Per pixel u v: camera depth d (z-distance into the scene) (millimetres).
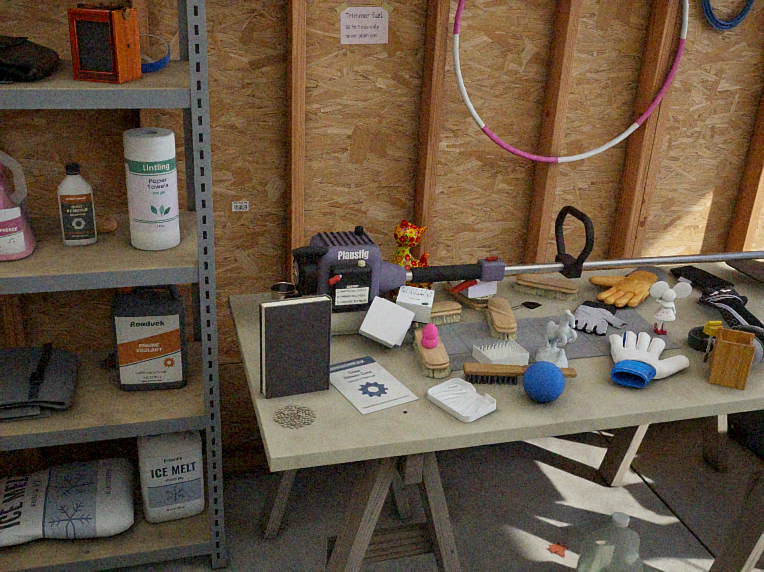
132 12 1740
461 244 2641
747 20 2597
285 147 2352
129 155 1873
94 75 1734
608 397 1784
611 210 2747
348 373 1823
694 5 2525
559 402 1754
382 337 1894
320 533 2415
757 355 1897
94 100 1681
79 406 2061
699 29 2563
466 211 2598
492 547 2395
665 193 2779
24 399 1976
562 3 2363
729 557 2184
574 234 2745
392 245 2574
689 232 2874
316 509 2515
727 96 2691
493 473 2729
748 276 2499
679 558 2389
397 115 2406
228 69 2221
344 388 1761
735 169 2819
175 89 1718
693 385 1851
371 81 2343
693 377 1886
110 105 1693
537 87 2492
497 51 2410
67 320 2382
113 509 2196
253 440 2727
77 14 1689
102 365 2244
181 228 2118
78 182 1914
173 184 1931
